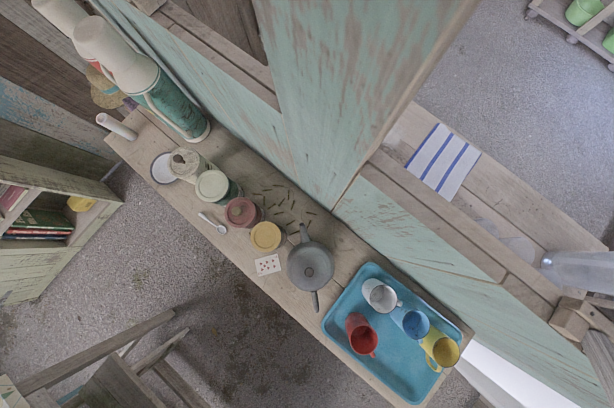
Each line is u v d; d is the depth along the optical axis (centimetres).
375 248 56.7
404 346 53.2
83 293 127.3
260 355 120.4
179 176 48.8
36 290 123.3
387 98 11.4
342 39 10.2
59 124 99.3
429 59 8.3
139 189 138.1
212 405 116.1
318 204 60.0
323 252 47.3
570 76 149.6
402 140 52.0
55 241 119.6
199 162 49.4
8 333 123.3
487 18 159.1
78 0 44.4
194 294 126.6
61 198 122.7
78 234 124.2
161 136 64.4
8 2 63.5
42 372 60.9
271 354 120.4
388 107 11.9
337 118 16.6
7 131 85.0
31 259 108.2
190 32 27.0
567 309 19.3
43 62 81.0
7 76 74.9
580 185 135.0
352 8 8.6
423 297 55.4
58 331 123.5
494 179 49.9
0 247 93.0
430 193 22.7
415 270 43.8
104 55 33.6
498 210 48.6
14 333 123.3
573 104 145.5
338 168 25.8
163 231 133.3
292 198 60.4
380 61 9.8
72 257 131.2
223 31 76.3
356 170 22.7
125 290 127.4
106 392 77.4
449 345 48.1
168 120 46.7
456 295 36.8
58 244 119.5
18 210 89.6
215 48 26.3
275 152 44.2
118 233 133.5
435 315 52.9
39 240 112.1
